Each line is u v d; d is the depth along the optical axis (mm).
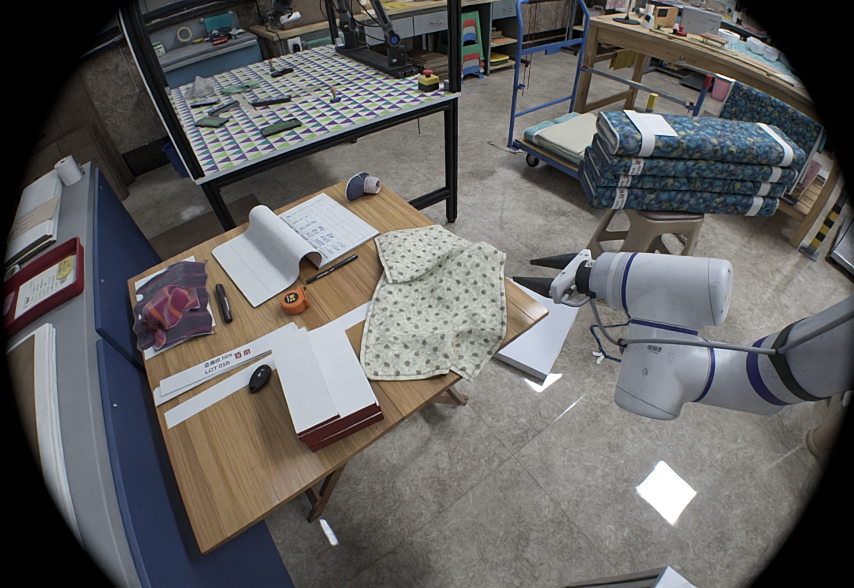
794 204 1777
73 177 1098
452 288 823
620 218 2056
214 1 2346
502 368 1462
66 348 641
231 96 1724
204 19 2292
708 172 1188
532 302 823
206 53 2179
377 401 626
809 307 1575
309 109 1516
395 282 850
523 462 1222
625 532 1056
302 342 672
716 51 1721
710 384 495
